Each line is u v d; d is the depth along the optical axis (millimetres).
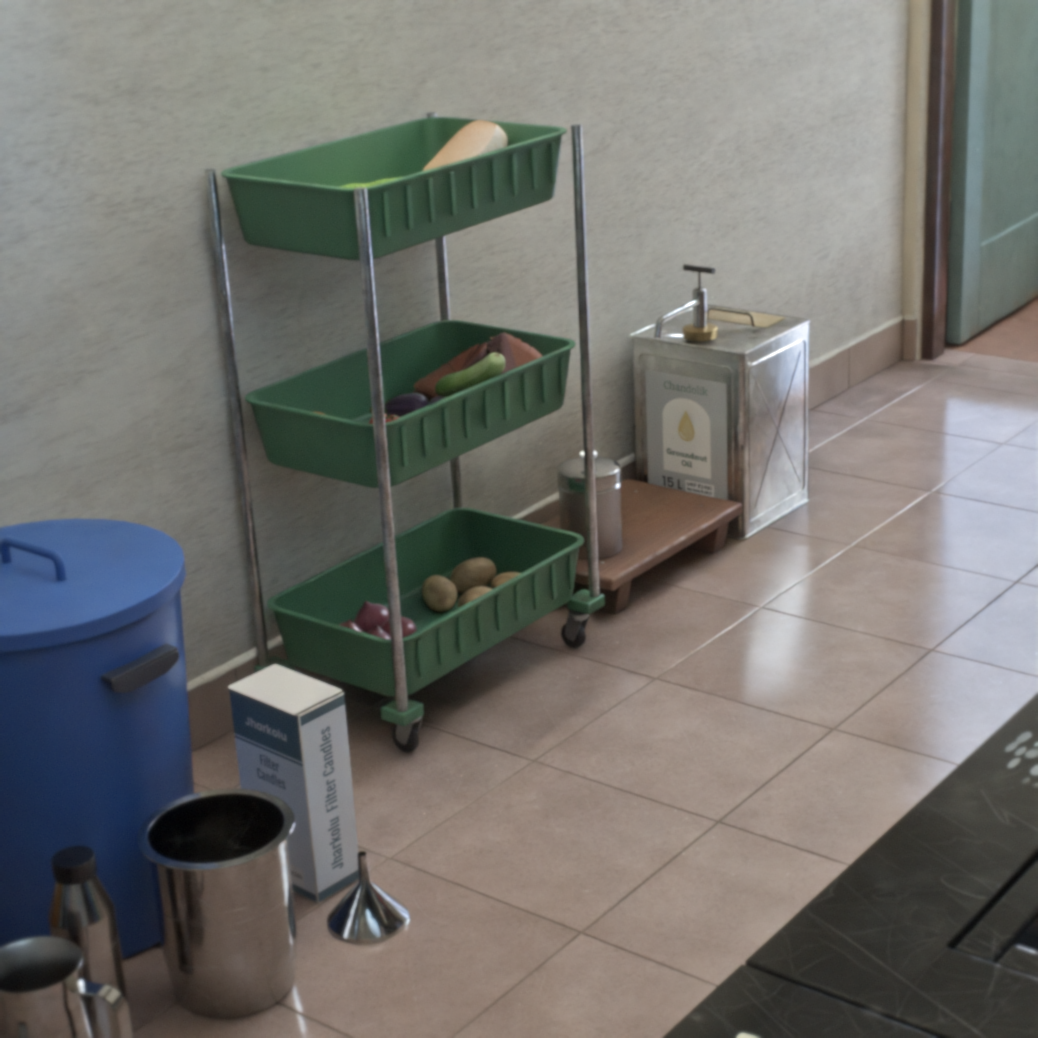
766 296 3876
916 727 2769
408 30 2889
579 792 2644
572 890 2417
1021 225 4619
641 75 3387
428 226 2581
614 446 3543
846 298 4146
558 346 2915
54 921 2095
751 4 3626
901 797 2589
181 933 2163
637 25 3350
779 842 2502
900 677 2918
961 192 4322
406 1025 2177
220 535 2777
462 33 2988
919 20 4115
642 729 2804
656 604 3211
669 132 3490
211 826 2275
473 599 2940
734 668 2974
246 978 2181
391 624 2658
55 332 2471
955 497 3593
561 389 2879
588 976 2246
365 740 2815
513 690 2942
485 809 2613
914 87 4171
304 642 2814
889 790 2608
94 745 2196
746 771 2675
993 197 4476
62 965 2043
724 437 3397
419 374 3003
